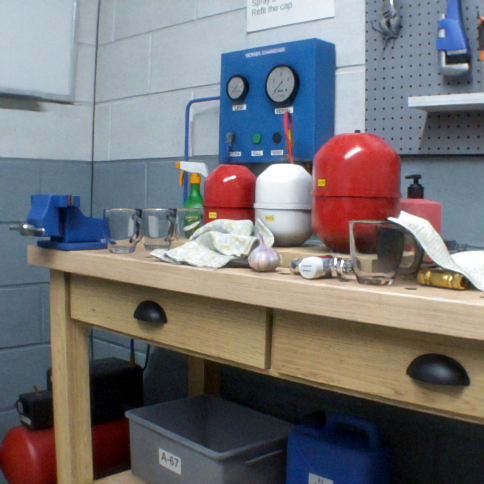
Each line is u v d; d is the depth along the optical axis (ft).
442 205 5.046
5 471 6.145
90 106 8.092
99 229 5.140
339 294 3.217
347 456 4.674
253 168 6.363
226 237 4.095
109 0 7.891
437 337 3.062
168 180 7.205
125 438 6.730
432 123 4.984
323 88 5.512
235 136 6.054
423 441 5.204
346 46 5.581
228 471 4.895
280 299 3.471
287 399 6.178
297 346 3.641
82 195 8.108
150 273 4.186
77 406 5.317
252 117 5.905
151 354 7.544
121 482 5.531
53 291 5.290
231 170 4.595
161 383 7.424
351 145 3.804
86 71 8.002
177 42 7.045
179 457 5.192
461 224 4.942
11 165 7.352
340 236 3.832
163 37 7.202
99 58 8.046
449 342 3.019
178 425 6.117
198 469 5.019
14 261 7.465
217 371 6.509
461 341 2.977
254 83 5.873
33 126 7.524
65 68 7.726
